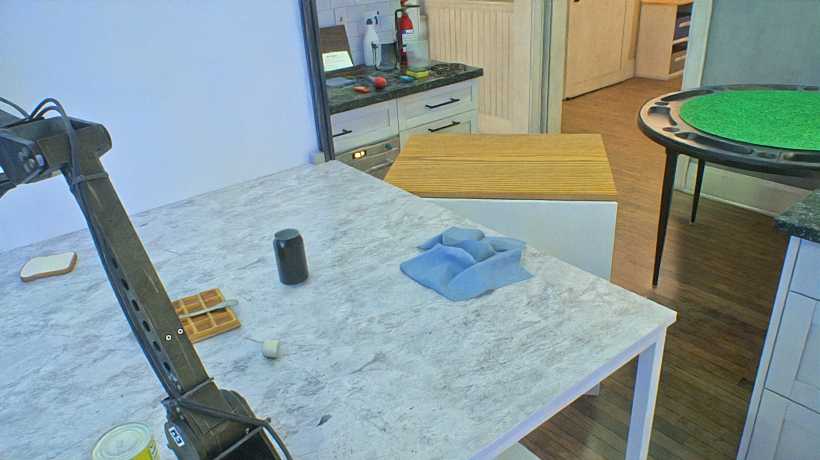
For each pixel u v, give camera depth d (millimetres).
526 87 4259
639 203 3614
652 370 1192
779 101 2717
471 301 1228
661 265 2957
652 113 2800
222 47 1748
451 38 4897
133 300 702
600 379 1064
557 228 1907
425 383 1014
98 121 1609
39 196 1579
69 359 1134
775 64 3117
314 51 1887
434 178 2054
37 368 1116
